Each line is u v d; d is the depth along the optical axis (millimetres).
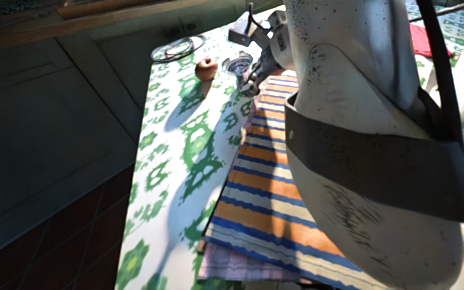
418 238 63
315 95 88
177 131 300
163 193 224
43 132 556
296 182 99
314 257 171
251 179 231
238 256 174
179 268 170
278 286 159
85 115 611
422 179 63
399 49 86
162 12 690
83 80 583
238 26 281
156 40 708
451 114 66
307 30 99
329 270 164
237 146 274
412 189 63
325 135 82
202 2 755
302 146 89
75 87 575
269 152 260
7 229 592
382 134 71
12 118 505
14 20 512
